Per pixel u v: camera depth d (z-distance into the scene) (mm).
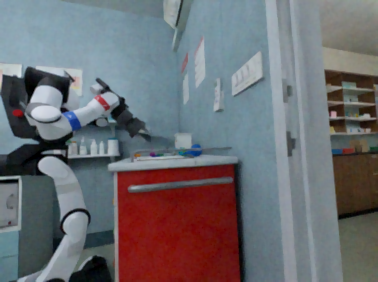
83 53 1714
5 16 1555
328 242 433
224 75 765
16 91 729
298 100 433
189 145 1010
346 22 2148
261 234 536
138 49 1869
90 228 1624
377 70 3004
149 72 1885
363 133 2441
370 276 1131
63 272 823
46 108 546
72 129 606
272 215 485
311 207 411
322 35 2386
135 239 519
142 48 1881
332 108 2513
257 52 533
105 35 1783
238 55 644
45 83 645
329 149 456
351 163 2036
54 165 803
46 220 1439
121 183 519
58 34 1664
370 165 2133
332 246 436
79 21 1724
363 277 1125
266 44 492
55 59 1642
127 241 512
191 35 1309
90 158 1665
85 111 644
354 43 2608
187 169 579
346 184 1994
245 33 595
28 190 1235
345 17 2062
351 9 1943
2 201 1171
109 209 1681
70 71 1664
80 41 1714
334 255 436
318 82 462
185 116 1593
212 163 585
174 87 1952
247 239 615
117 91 1778
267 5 473
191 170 583
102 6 1773
